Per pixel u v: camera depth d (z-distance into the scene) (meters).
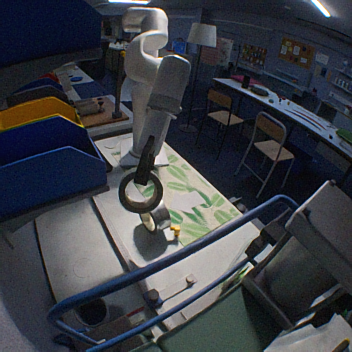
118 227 0.643
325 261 0.147
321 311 0.181
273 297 0.223
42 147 0.345
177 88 0.438
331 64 3.039
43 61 0.168
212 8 4.621
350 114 3.054
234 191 2.163
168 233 0.651
